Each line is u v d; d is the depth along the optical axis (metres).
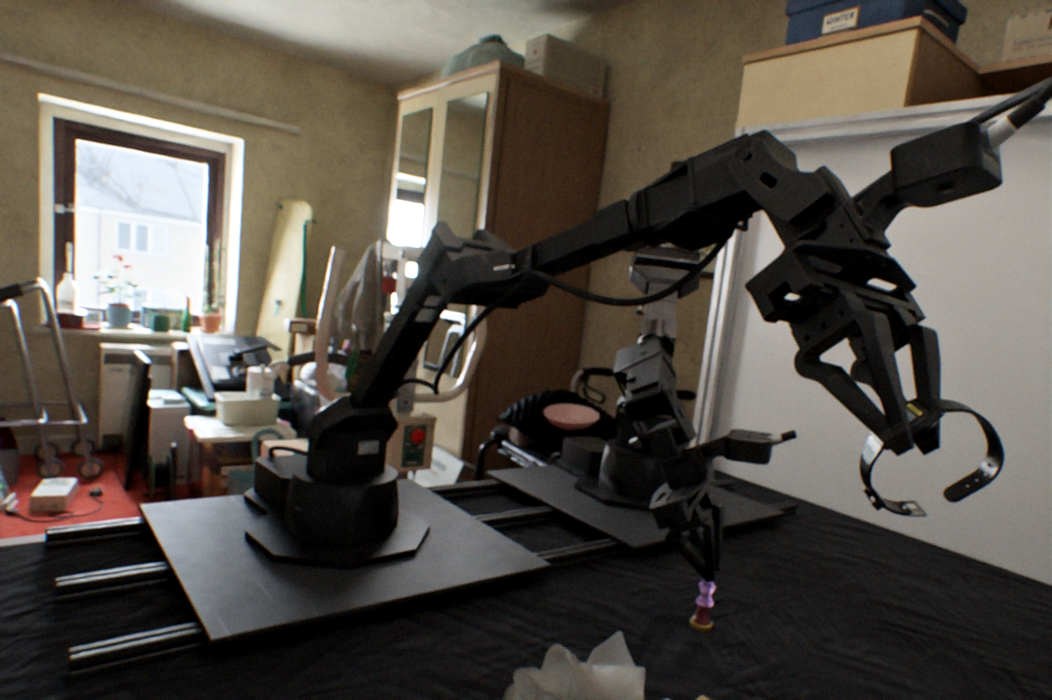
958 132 0.347
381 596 0.701
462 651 0.665
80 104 3.421
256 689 0.567
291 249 3.976
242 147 3.892
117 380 3.586
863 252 0.387
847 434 1.313
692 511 0.723
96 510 2.887
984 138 0.351
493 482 1.172
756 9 2.244
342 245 4.365
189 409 3.299
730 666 0.698
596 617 0.770
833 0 1.527
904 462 1.230
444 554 0.827
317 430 0.780
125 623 0.641
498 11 2.956
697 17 2.437
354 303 2.348
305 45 3.752
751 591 0.894
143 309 3.845
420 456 2.071
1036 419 1.073
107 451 3.711
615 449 1.148
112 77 3.455
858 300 0.379
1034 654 0.811
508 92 2.466
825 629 0.809
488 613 0.748
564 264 0.588
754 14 2.250
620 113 2.746
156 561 0.772
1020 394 1.089
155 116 3.598
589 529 1.057
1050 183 1.056
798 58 1.534
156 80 3.572
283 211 4.028
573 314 2.865
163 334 3.784
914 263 1.214
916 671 0.734
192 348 3.518
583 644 0.707
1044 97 0.339
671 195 0.499
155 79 3.568
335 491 0.779
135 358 3.323
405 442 2.029
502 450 2.460
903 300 0.448
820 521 1.249
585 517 1.030
